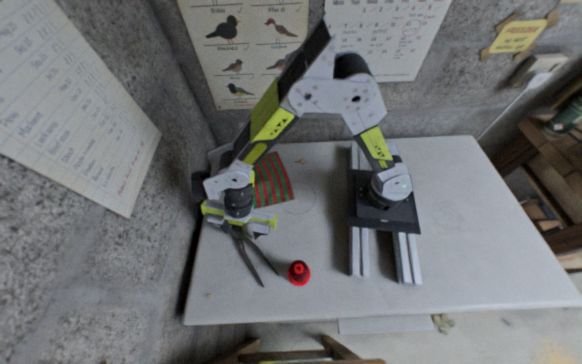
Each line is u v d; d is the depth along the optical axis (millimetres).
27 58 247
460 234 575
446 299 493
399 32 544
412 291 504
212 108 721
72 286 286
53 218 268
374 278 521
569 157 669
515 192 1355
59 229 274
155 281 453
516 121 830
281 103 261
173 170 541
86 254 308
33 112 250
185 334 562
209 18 503
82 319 299
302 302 496
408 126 829
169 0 474
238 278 528
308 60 237
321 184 671
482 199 630
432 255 547
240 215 483
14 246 230
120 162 371
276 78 294
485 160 708
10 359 222
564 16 532
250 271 536
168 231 508
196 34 530
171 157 534
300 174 693
